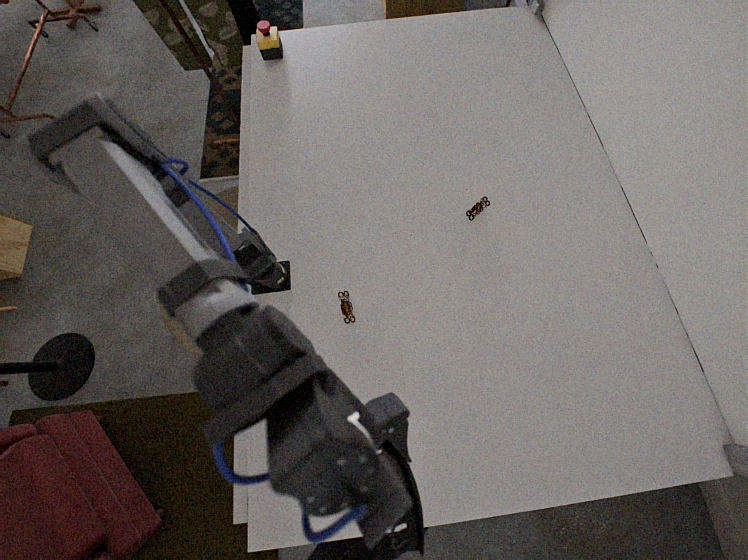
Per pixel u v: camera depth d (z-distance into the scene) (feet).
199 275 0.626
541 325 1.933
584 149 2.360
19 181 5.982
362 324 1.957
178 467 4.311
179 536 4.046
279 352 0.586
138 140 0.782
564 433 1.735
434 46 2.753
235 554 3.974
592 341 1.895
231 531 4.056
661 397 1.784
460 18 2.869
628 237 2.116
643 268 2.041
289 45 2.793
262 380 0.588
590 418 1.757
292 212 2.228
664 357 1.856
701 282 1.773
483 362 1.869
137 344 4.903
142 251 0.637
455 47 2.744
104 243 5.498
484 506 1.630
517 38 2.769
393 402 0.958
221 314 0.594
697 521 4.001
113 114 0.726
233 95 6.565
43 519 3.034
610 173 2.286
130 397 4.646
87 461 3.739
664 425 1.736
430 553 3.960
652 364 1.844
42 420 3.738
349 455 0.533
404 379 1.846
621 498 4.108
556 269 2.051
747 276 1.543
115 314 5.070
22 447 3.292
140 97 6.628
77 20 7.537
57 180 0.721
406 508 0.618
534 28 2.809
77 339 4.896
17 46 7.284
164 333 4.953
